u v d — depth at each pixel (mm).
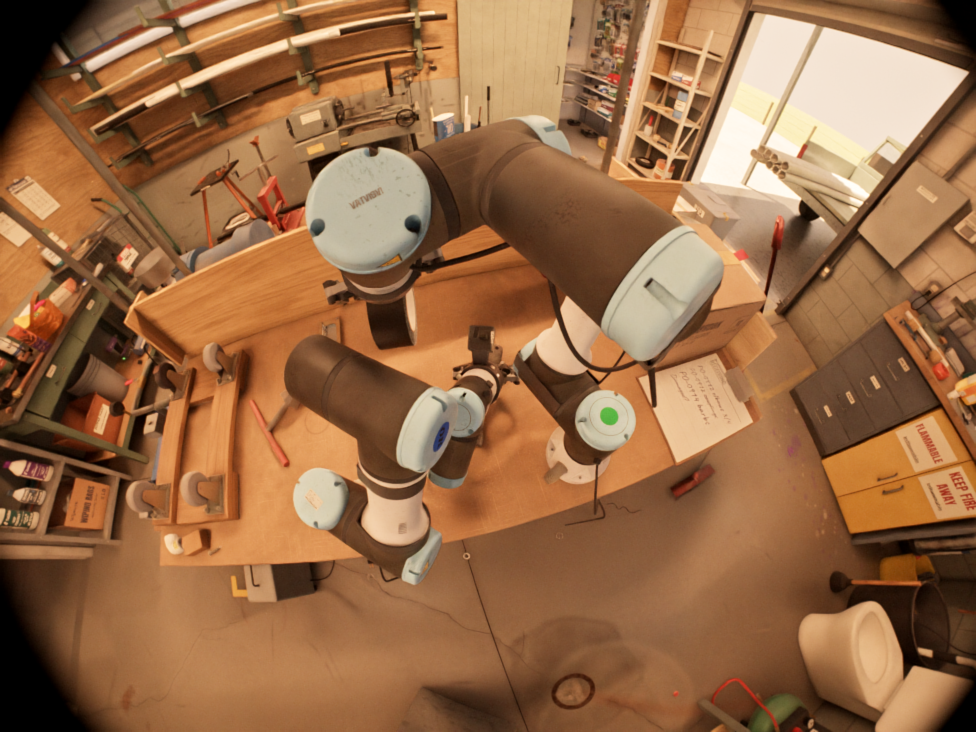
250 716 623
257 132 1666
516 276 856
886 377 927
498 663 950
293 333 738
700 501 1335
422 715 669
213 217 2054
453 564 1184
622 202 112
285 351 708
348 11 1187
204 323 615
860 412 1102
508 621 1059
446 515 544
